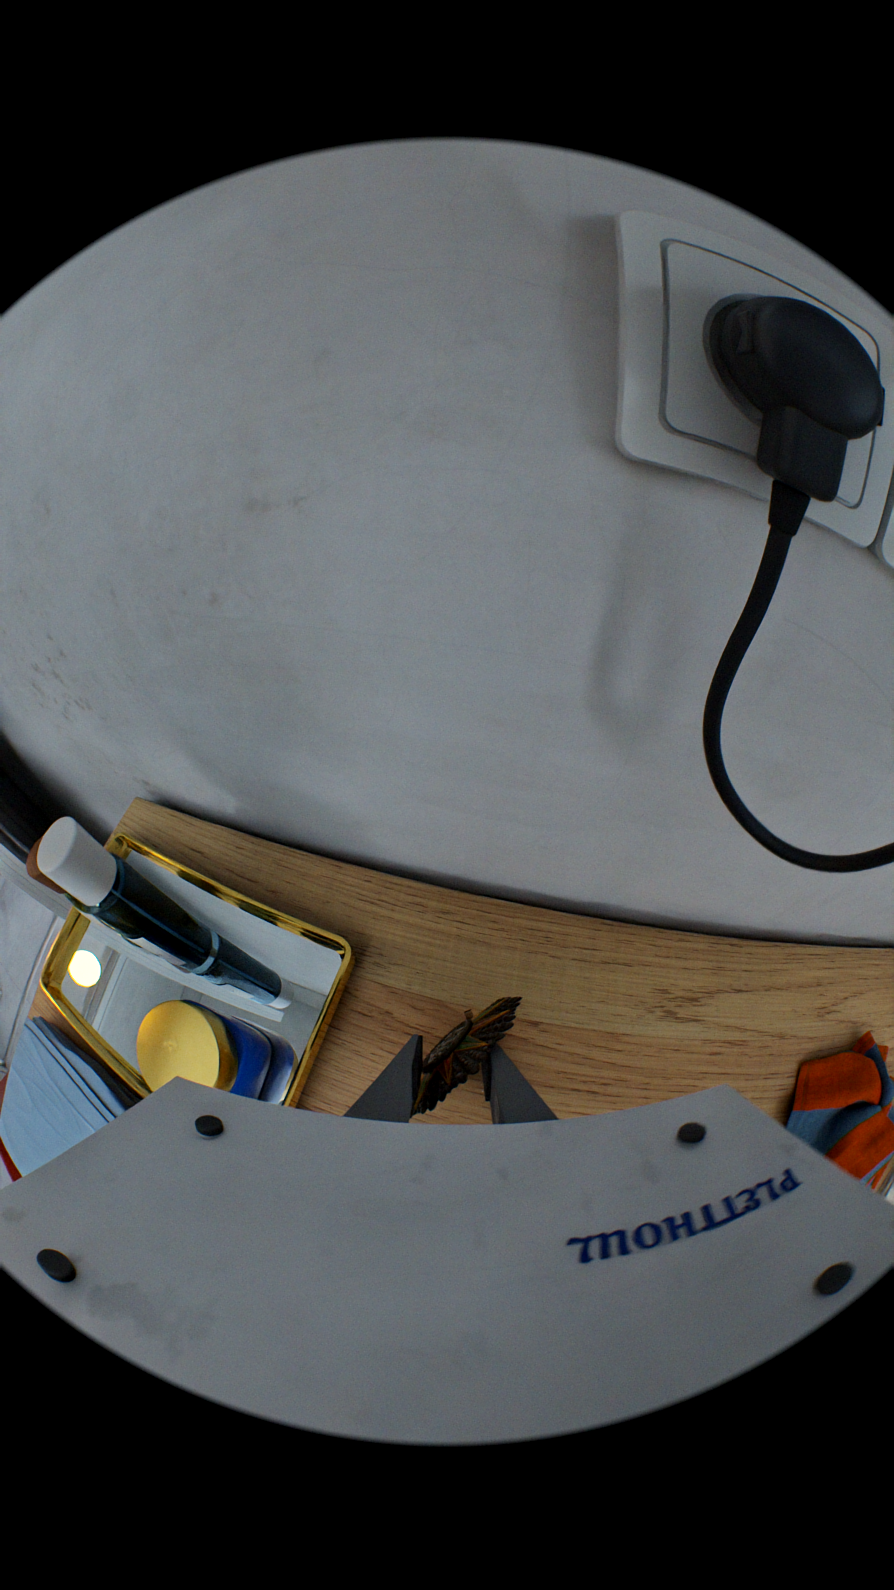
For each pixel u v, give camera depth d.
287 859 0.306
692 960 0.240
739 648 0.087
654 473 0.080
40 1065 0.154
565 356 0.060
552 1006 0.233
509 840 0.243
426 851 0.282
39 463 0.086
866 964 0.204
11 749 0.524
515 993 0.240
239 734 0.232
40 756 0.452
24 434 0.066
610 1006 0.229
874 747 0.110
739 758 0.146
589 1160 0.053
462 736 0.185
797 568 0.081
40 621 0.189
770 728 0.129
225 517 0.120
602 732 0.160
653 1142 0.054
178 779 0.315
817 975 0.212
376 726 0.195
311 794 0.264
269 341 0.063
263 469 0.103
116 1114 0.151
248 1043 0.184
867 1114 0.105
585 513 0.097
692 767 0.159
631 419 0.065
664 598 0.109
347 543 0.123
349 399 0.081
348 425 0.088
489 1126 0.068
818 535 0.070
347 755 0.220
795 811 0.155
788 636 0.099
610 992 0.235
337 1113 0.195
